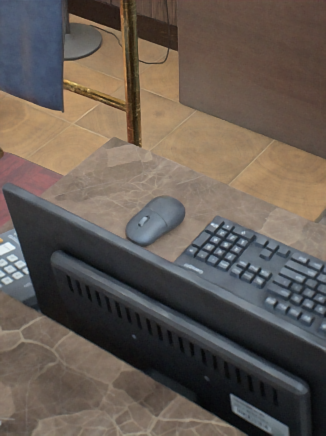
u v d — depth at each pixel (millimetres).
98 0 3874
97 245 1056
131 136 2330
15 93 2134
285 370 955
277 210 1559
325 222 2855
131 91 2256
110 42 3798
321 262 1433
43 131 3289
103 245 1047
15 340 1084
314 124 3073
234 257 1436
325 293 1371
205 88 3300
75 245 1089
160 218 1499
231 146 3187
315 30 2898
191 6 3163
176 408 1000
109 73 3599
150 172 1652
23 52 2041
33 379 1037
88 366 1049
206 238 1473
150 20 3735
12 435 980
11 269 1406
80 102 3437
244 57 3124
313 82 2996
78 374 1041
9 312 1119
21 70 2079
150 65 3644
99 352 1065
